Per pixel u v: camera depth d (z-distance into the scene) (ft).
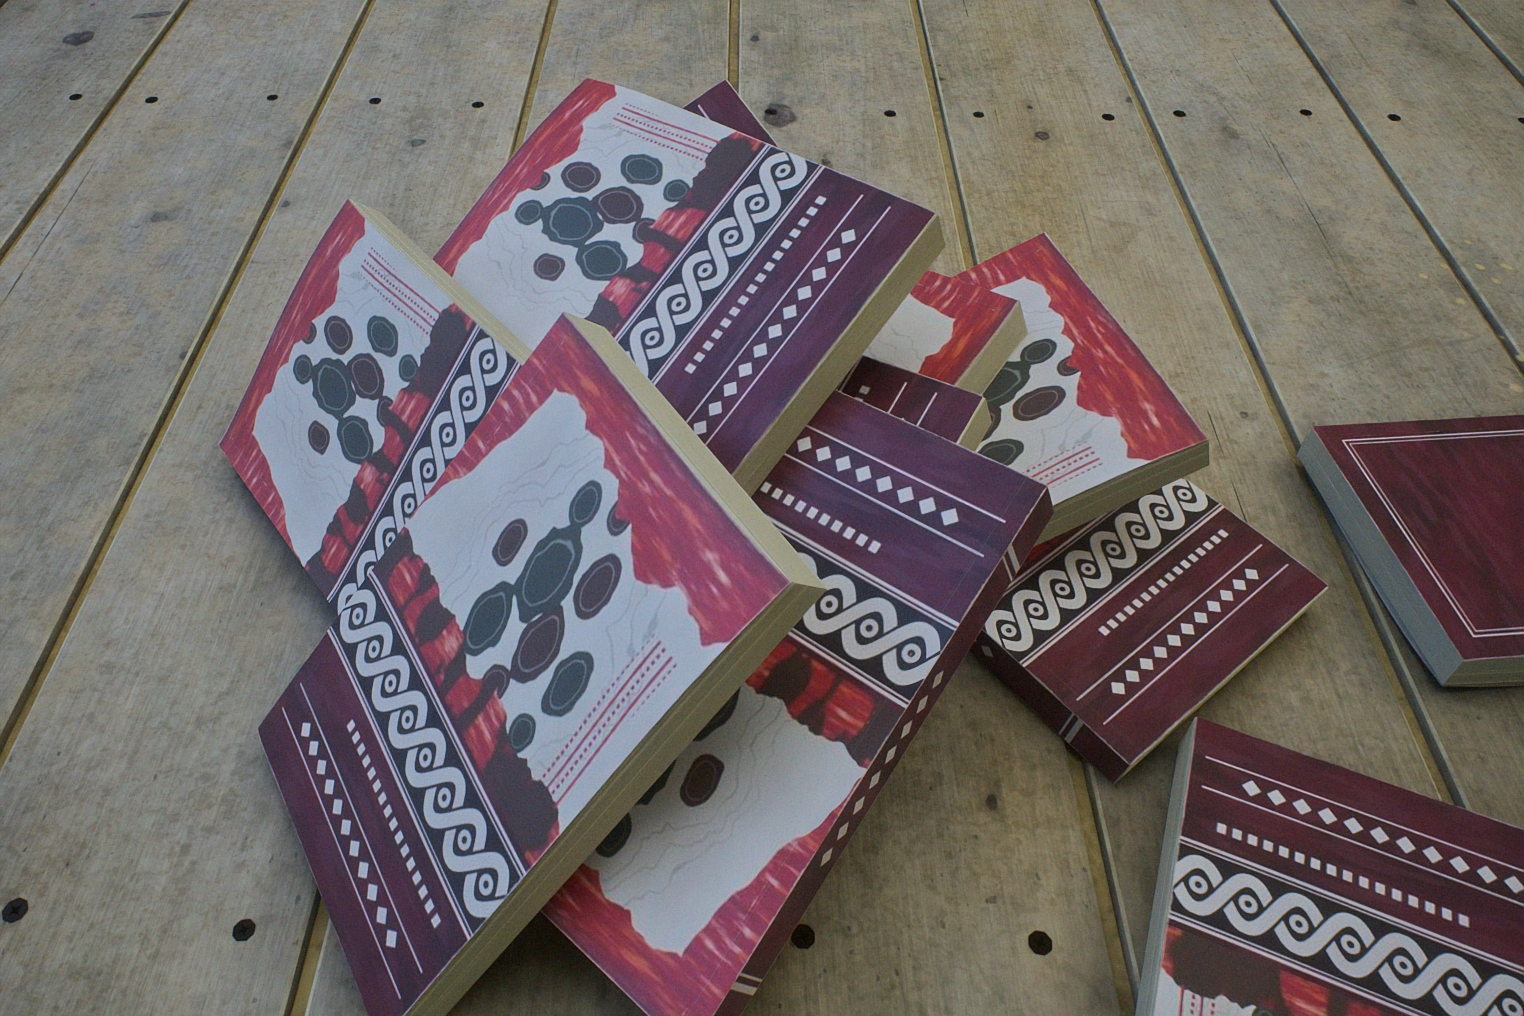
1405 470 1.574
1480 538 1.488
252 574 1.530
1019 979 1.180
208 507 1.610
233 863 1.259
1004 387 1.442
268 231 2.053
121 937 1.204
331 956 1.190
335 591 1.414
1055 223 2.084
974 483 1.122
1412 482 1.558
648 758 0.999
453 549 1.180
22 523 1.588
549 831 1.010
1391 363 1.829
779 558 0.957
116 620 1.478
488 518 1.157
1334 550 1.588
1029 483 1.097
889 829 1.290
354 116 2.321
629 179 1.433
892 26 2.600
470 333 1.326
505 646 1.098
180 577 1.526
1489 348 1.855
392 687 1.190
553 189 1.487
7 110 2.328
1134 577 1.450
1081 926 1.217
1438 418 1.744
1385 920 1.158
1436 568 1.451
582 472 1.085
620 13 2.631
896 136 2.283
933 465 1.150
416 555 1.215
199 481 1.643
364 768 1.189
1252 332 1.880
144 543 1.565
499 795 1.058
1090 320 1.452
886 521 1.146
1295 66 2.484
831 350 1.194
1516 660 1.365
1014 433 1.396
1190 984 1.108
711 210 1.351
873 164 2.214
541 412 1.144
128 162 2.202
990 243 2.042
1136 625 1.402
